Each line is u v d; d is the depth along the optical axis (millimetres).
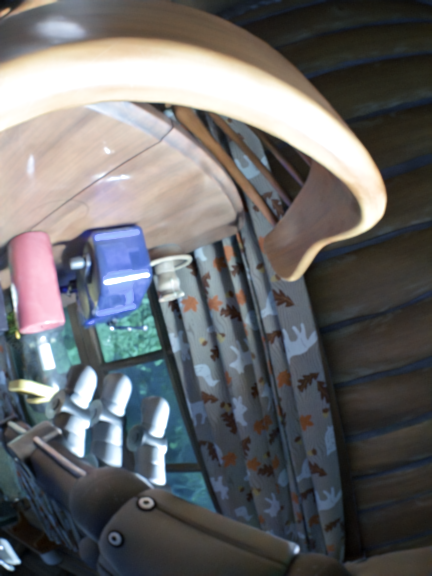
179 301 730
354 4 583
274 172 714
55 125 197
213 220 541
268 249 516
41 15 54
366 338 646
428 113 559
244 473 681
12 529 1149
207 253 719
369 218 224
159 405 129
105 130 229
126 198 366
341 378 672
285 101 95
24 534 1154
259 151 640
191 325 717
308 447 602
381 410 629
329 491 574
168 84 74
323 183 303
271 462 656
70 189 299
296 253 464
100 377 914
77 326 945
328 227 358
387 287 628
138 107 224
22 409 1121
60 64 51
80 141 230
